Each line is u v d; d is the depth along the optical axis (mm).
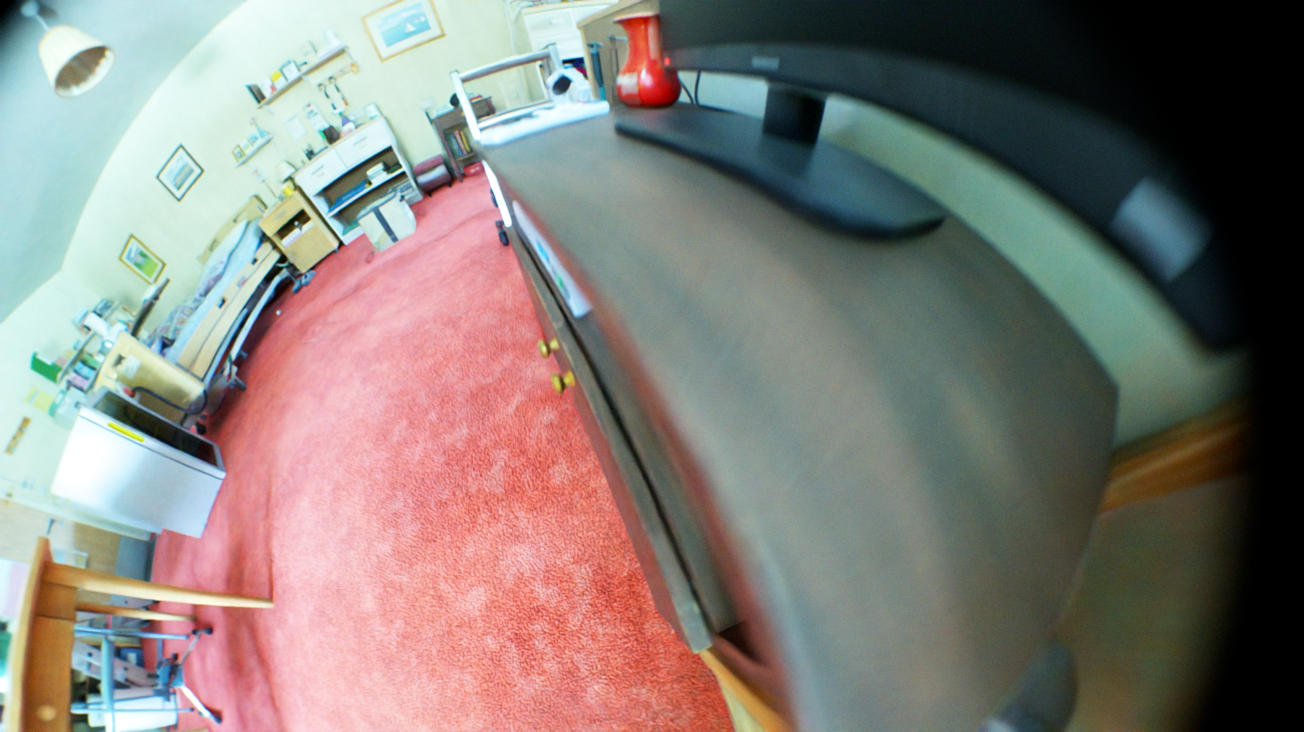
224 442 1207
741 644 139
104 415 388
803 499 55
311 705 516
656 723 413
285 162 1211
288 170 1263
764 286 82
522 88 1361
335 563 688
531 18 802
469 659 530
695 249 96
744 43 78
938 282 67
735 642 146
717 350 75
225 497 982
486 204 1471
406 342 999
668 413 75
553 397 748
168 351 838
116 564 828
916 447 50
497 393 793
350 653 572
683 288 88
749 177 108
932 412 51
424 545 658
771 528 55
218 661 615
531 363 811
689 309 84
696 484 73
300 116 1008
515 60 550
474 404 795
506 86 1450
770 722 132
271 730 479
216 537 892
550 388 762
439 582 613
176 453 754
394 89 1186
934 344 58
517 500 657
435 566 631
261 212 1437
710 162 126
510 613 558
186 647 674
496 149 256
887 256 79
